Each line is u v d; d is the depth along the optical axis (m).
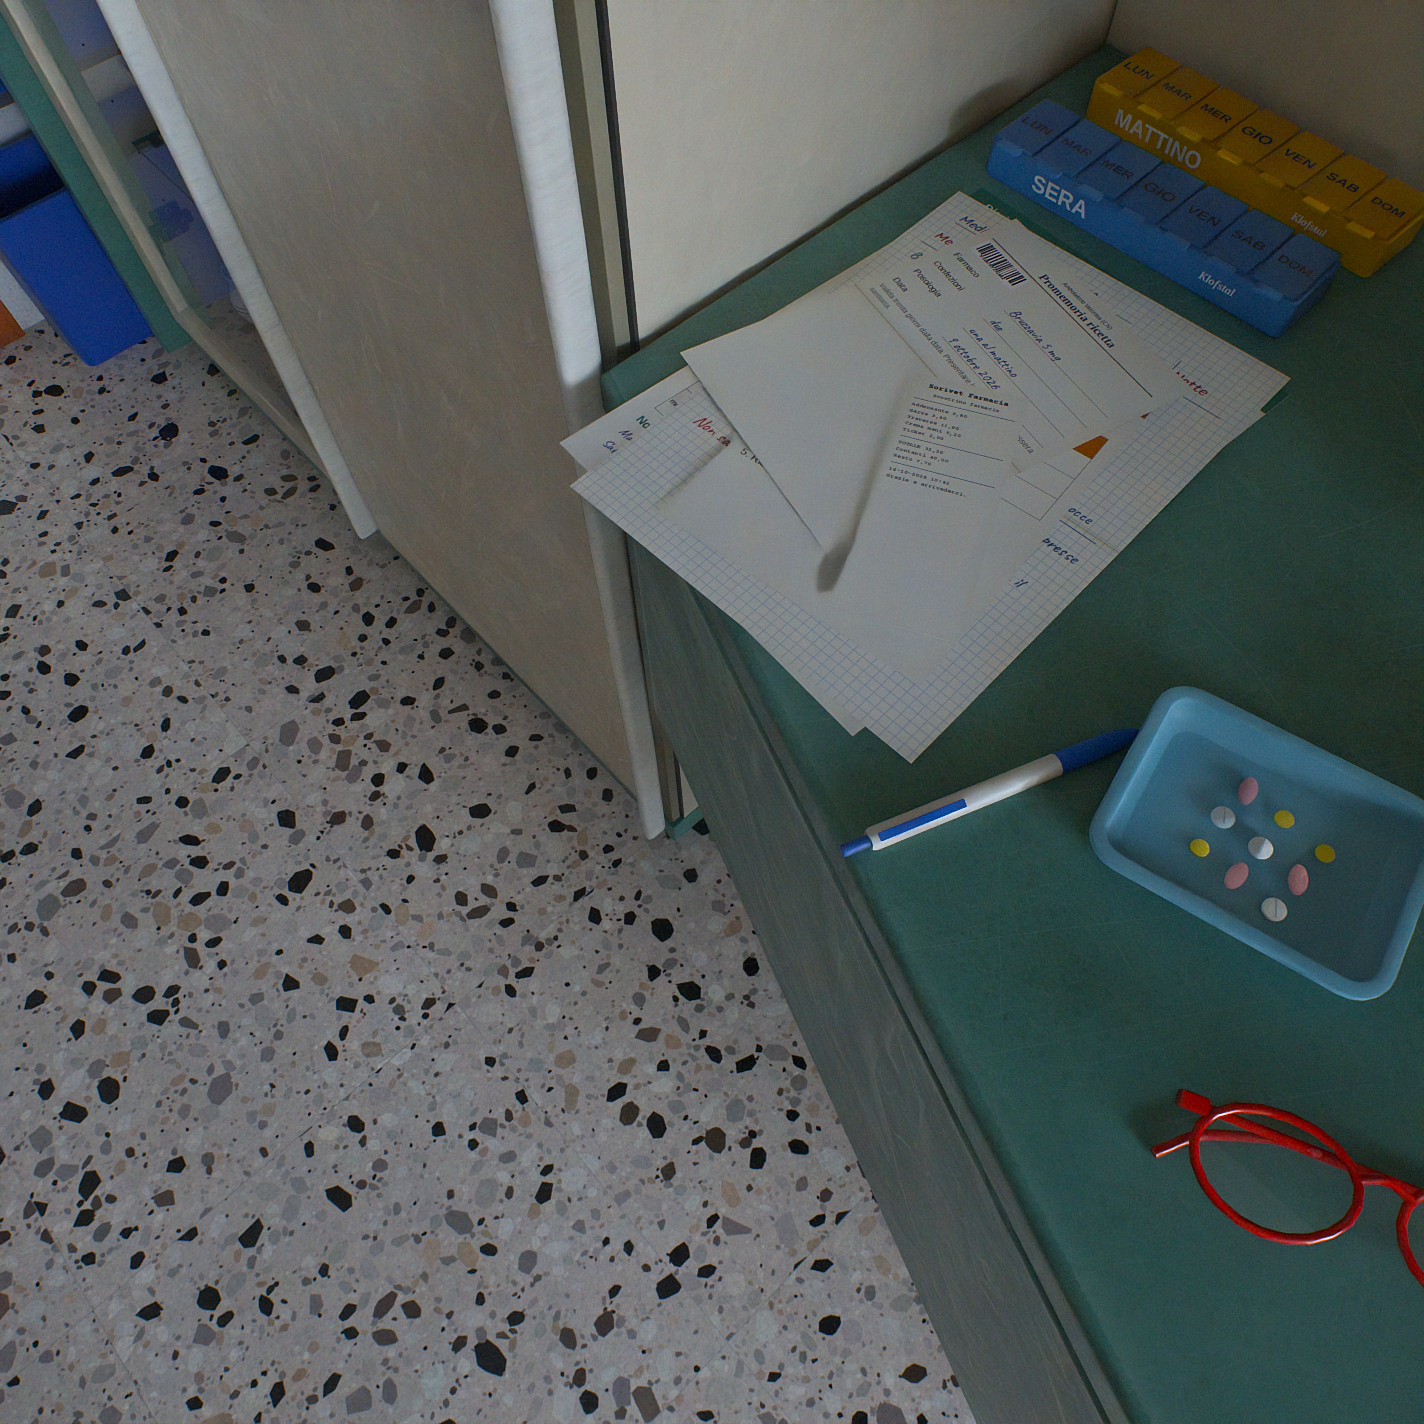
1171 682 0.465
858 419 0.532
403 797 1.200
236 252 0.958
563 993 1.095
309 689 1.267
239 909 1.142
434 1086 1.054
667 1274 0.975
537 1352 0.948
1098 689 0.464
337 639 1.299
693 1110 1.041
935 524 0.499
